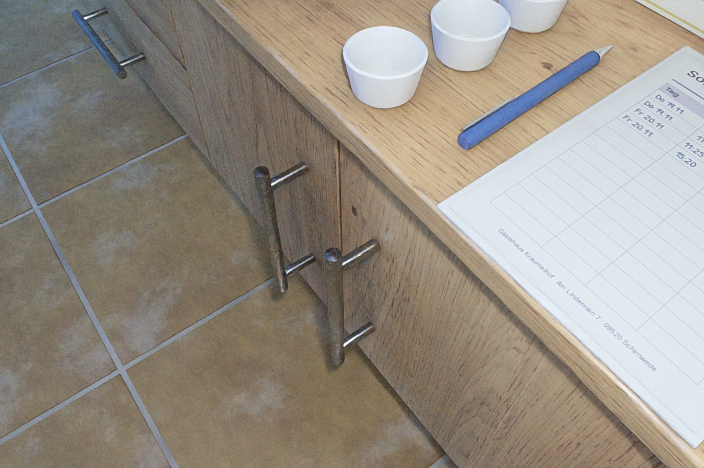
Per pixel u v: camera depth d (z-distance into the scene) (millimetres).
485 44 350
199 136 737
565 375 314
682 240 294
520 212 304
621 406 259
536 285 279
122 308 788
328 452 679
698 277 281
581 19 407
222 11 421
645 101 353
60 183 916
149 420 701
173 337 764
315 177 476
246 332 767
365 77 330
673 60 376
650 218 302
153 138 971
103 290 804
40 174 927
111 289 805
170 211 883
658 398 246
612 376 256
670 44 391
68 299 796
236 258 834
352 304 559
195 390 722
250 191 664
